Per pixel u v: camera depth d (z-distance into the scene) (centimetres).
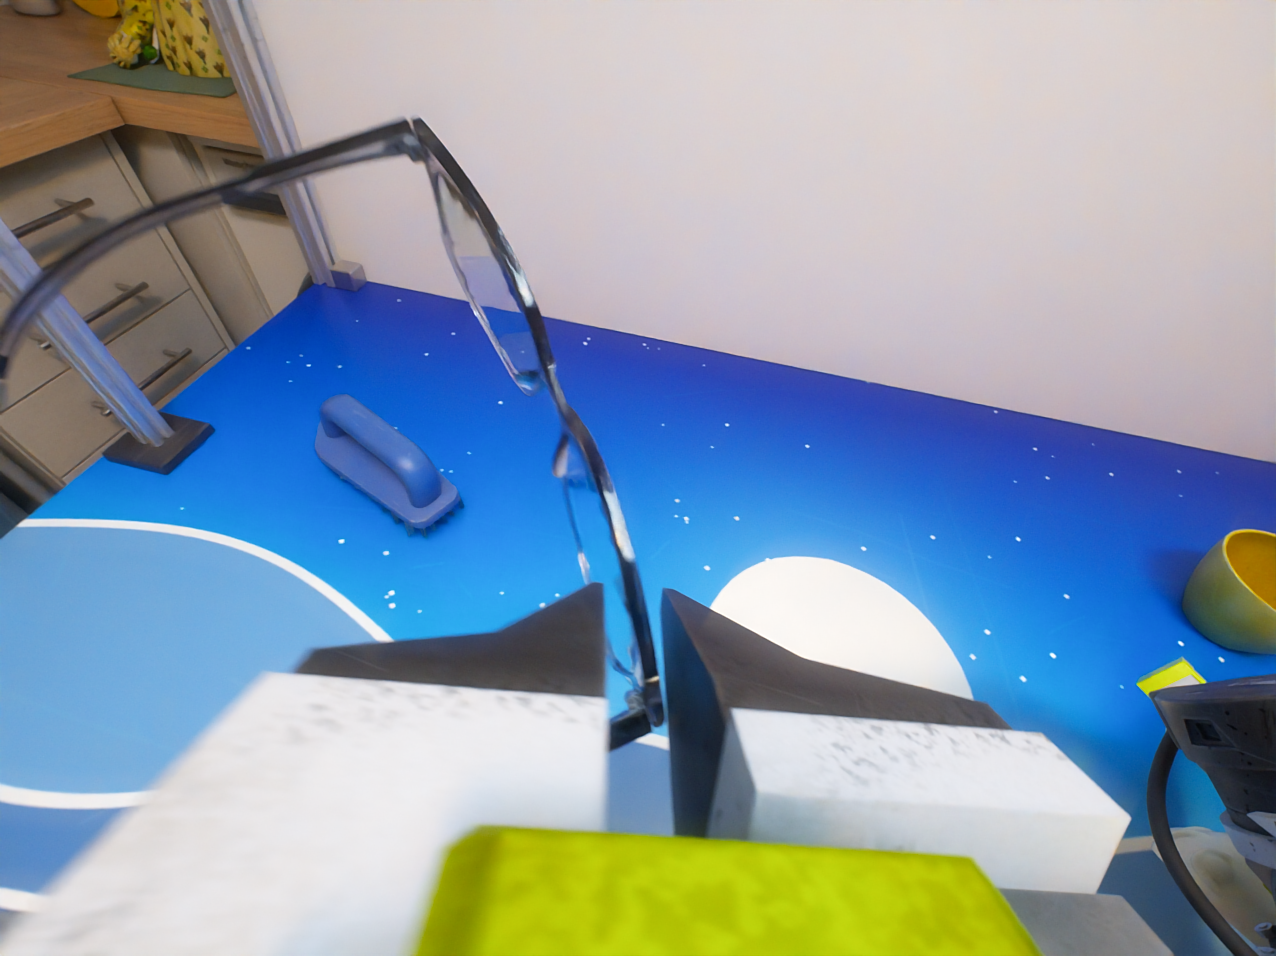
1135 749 38.0
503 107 50.8
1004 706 39.3
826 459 54.9
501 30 46.3
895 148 46.4
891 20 40.4
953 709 6.8
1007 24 39.2
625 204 55.0
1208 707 16.7
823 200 50.6
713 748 6.5
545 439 53.4
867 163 47.6
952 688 39.9
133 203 92.4
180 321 105.4
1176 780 36.9
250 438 50.2
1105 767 37.1
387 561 42.9
